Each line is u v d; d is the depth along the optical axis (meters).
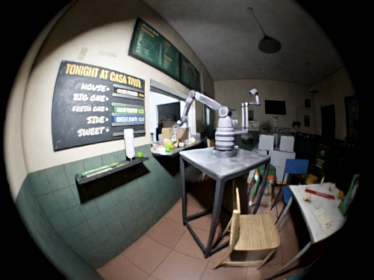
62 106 0.355
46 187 0.242
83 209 0.461
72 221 0.346
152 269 0.514
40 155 0.235
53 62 0.194
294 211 0.865
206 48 1.902
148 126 1.095
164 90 1.519
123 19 0.515
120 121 0.773
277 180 1.634
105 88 0.617
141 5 0.578
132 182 0.916
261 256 0.488
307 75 1.521
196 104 2.283
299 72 1.642
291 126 2.769
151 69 1.038
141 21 0.682
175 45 1.401
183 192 1.077
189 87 1.870
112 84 0.663
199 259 0.654
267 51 0.783
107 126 0.678
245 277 0.318
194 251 0.762
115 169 0.623
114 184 0.743
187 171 2.002
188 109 1.069
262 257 0.470
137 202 0.951
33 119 0.175
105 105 0.643
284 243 0.488
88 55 0.420
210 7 0.737
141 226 0.958
